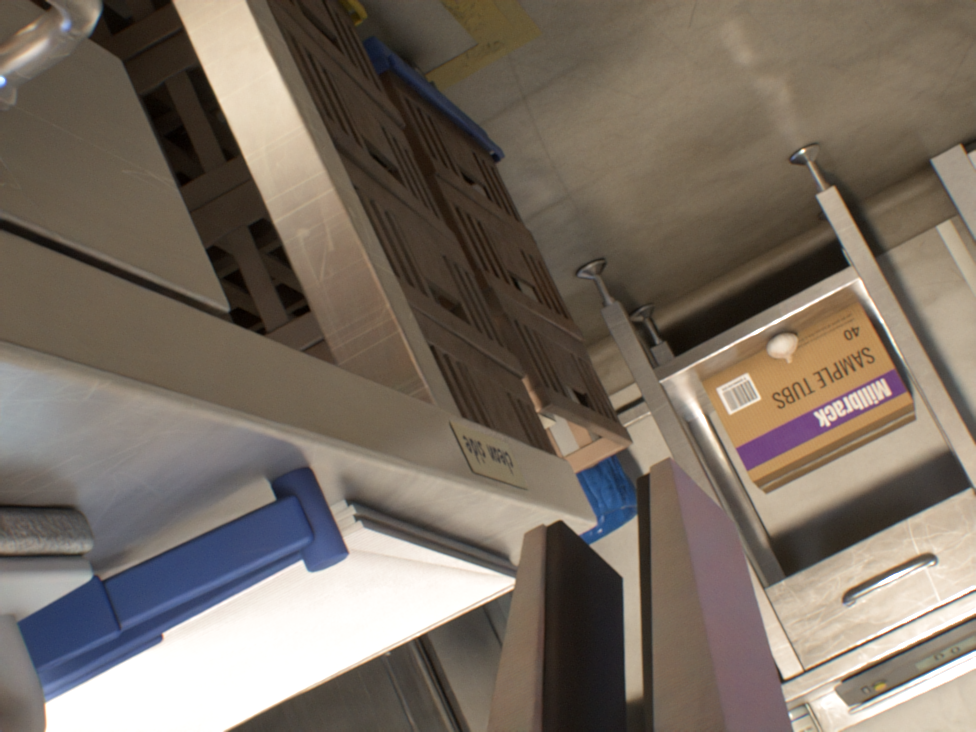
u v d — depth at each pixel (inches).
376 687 141.25
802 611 133.03
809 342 143.74
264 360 23.16
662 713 6.17
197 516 24.29
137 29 58.35
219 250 73.32
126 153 22.21
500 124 109.04
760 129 130.36
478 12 94.08
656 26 105.70
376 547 28.48
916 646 141.72
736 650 6.45
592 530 154.68
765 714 6.31
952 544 130.85
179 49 58.08
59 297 18.12
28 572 20.23
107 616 23.69
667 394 140.33
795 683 132.13
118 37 58.47
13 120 19.34
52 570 20.64
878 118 139.93
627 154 123.25
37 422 18.40
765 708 6.35
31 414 18.12
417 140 78.69
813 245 161.46
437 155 80.75
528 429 65.45
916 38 126.93
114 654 25.10
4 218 17.99
